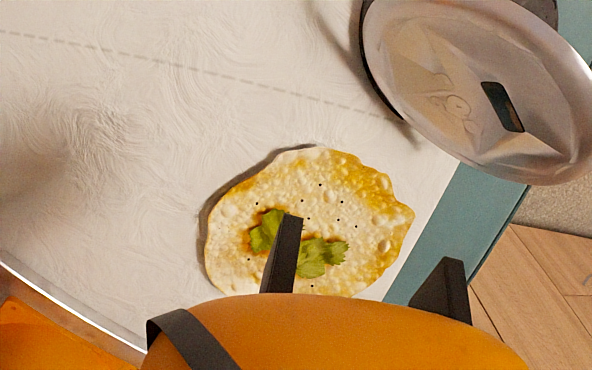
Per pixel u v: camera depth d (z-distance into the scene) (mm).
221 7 219
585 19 262
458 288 88
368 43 216
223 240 286
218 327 59
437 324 62
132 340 318
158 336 65
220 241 285
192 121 248
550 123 176
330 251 311
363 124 272
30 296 271
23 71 208
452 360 57
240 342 56
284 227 87
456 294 87
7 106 215
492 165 237
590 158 175
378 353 55
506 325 800
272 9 225
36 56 206
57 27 202
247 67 239
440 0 161
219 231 280
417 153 291
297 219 89
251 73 241
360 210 301
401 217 301
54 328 284
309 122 264
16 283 262
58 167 243
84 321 292
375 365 53
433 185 308
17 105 217
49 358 263
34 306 276
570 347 795
